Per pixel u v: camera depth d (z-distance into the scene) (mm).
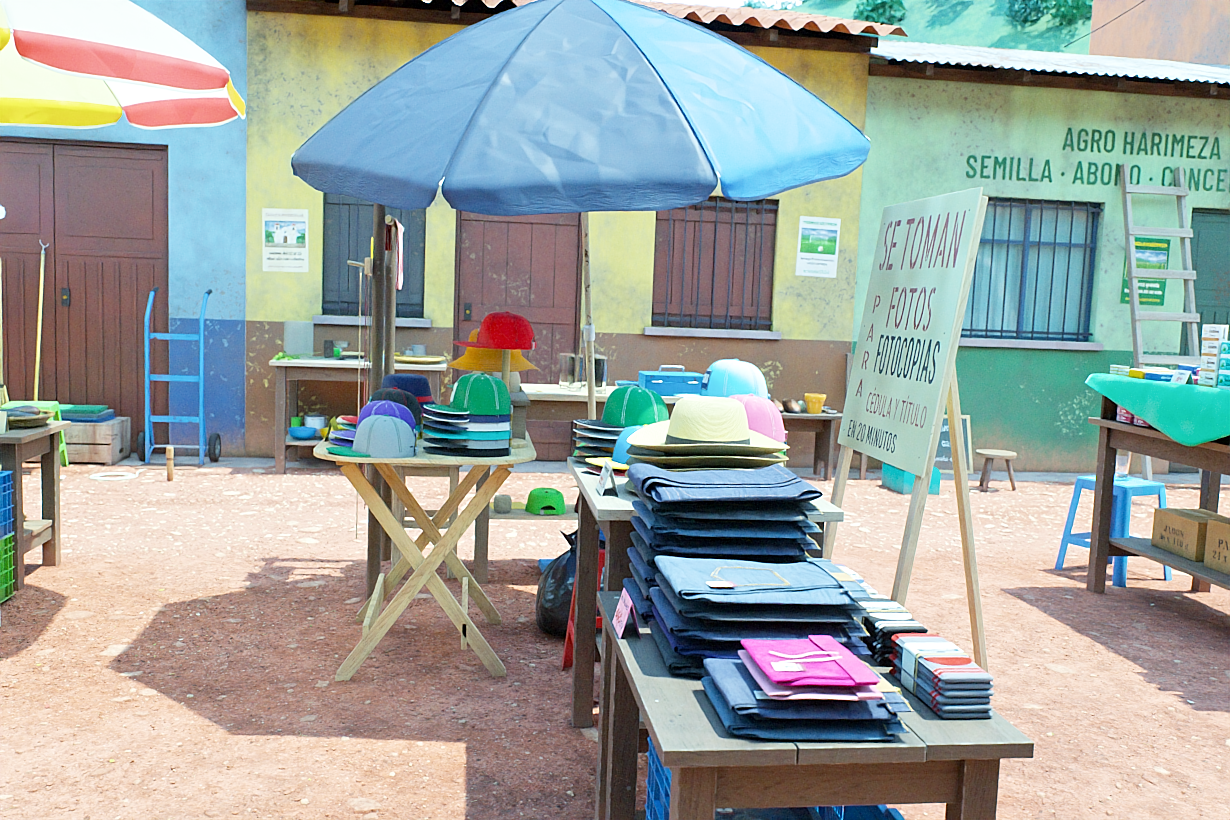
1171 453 4266
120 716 3006
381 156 3028
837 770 1605
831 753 1540
